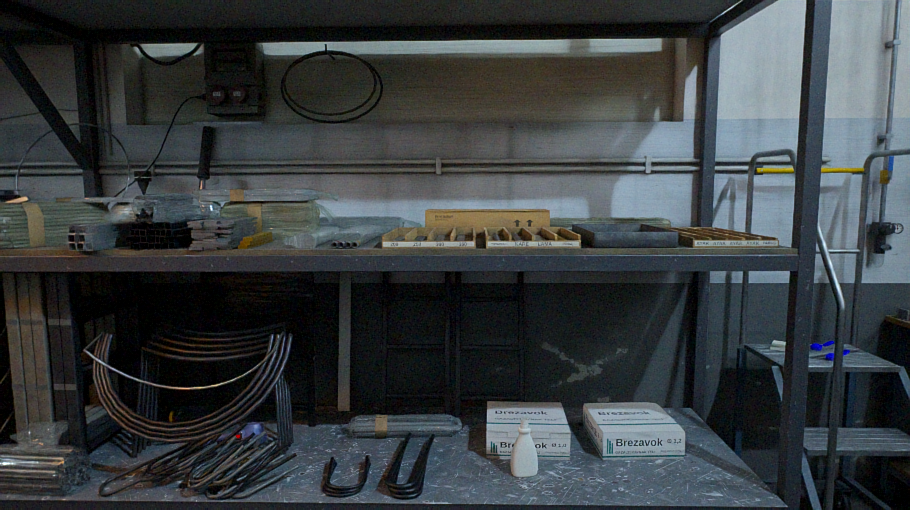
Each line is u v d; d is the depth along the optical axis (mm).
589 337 2731
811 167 1790
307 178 2680
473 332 2742
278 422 2210
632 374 2746
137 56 2761
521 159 2625
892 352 2648
